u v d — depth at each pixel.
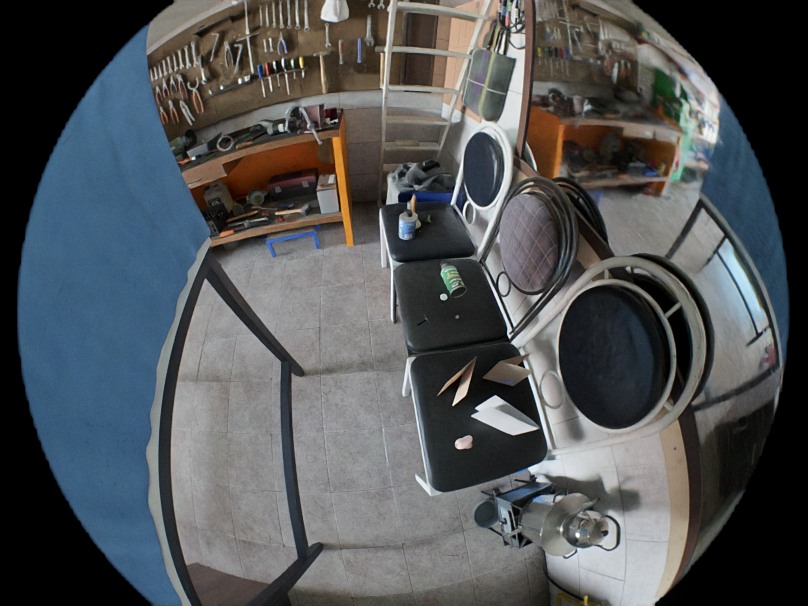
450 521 0.806
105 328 0.154
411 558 0.698
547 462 0.798
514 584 0.567
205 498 0.722
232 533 0.649
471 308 0.853
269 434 0.984
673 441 0.244
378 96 1.263
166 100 0.679
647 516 0.255
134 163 0.170
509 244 0.751
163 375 0.272
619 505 0.376
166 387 0.280
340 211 1.515
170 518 0.163
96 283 0.137
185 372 1.095
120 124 0.101
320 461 0.942
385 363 1.237
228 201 1.518
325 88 1.097
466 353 0.749
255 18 0.491
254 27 0.553
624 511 0.347
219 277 0.515
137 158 0.171
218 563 0.510
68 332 0.083
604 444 0.389
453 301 0.867
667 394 0.252
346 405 1.105
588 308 0.448
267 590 0.273
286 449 0.777
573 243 0.496
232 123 1.128
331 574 0.619
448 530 0.780
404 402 1.128
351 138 1.519
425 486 0.635
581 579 0.360
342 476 0.913
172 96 0.684
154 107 0.157
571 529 0.353
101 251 0.140
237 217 1.457
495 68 0.596
